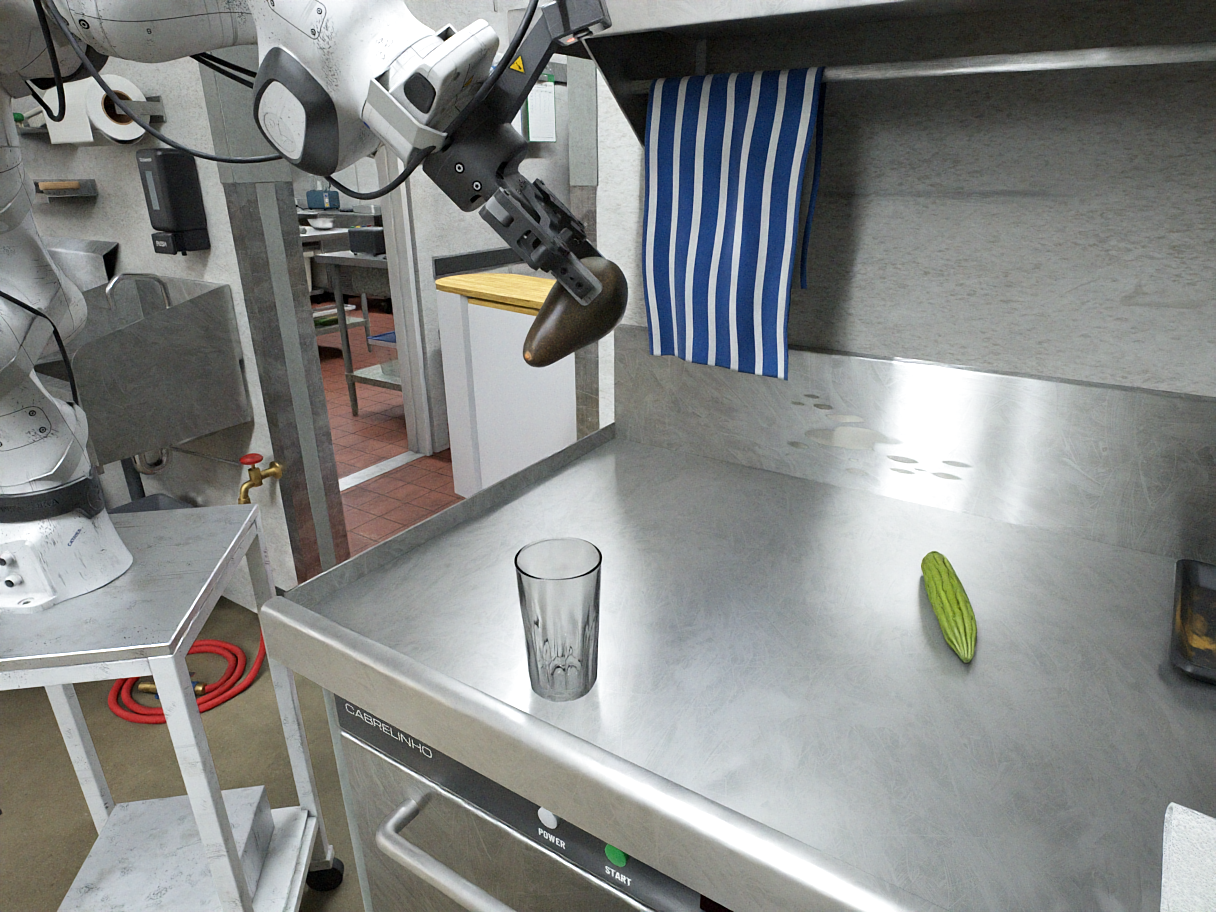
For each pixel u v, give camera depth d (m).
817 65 0.973
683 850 0.527
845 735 0.629
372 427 4.037
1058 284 0.904
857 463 1.085
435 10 3.143
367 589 0.852
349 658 0.700
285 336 1.911
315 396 2.025
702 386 1.186
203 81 1.665
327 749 1.814
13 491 0.865
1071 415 0.914
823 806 0.560
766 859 0.489
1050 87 0.847
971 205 0.928
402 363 3.522
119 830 1.209
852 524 0.995
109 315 2.050
